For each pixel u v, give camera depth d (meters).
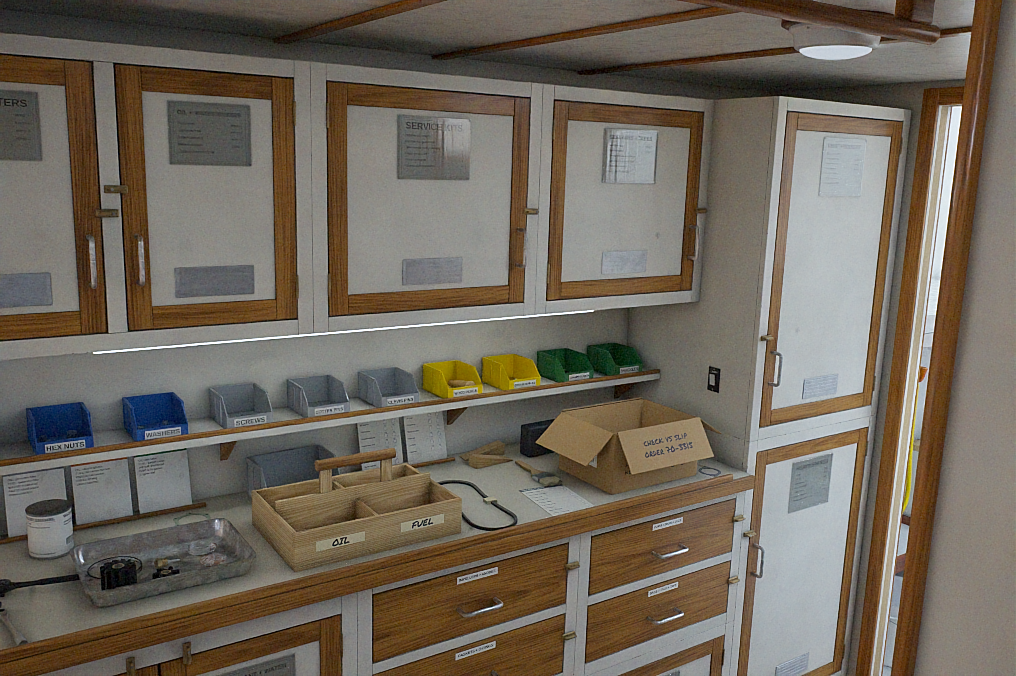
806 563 2.750
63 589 1.713
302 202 1.875
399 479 2.071
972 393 0.564
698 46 2.007
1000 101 0.535
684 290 2.569
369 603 1.875
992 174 0.543
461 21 1.757
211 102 1.740
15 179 1.577
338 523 1.855
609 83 2.673
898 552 3.093
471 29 1.858
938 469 0.585
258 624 1.740
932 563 0.597
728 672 2.619
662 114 2.392
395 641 1.930
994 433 0.555
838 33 1.537
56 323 1.651
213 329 1.817
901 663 0.610
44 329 1.642
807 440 2.643
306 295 1.917
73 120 1.608
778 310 2.453
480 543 1.974
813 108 2.386
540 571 2.131
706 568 2.479
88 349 1.690
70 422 1.974
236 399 2.178
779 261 2.419
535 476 2.377
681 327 2.673
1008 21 0.527
